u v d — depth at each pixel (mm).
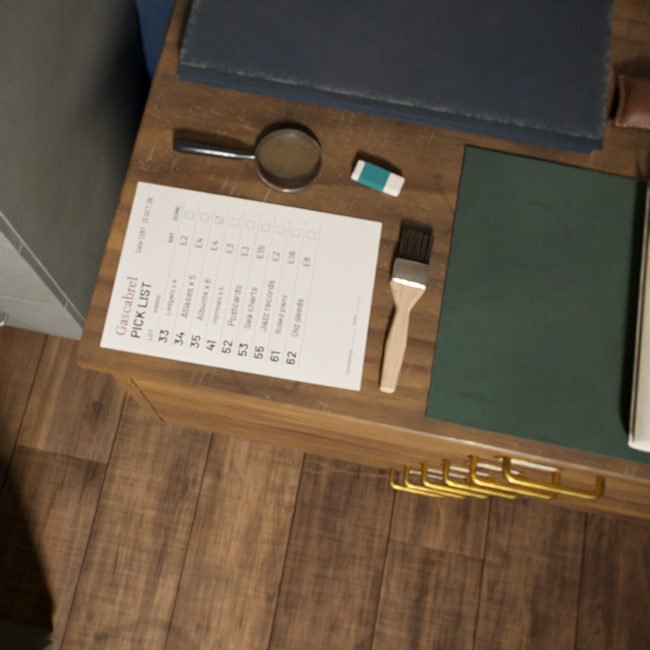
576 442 759
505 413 765
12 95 888
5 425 1641
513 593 1578
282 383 770
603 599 1579
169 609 1552
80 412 1653
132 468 1624
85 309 1484
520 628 1560
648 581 1591
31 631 1479
